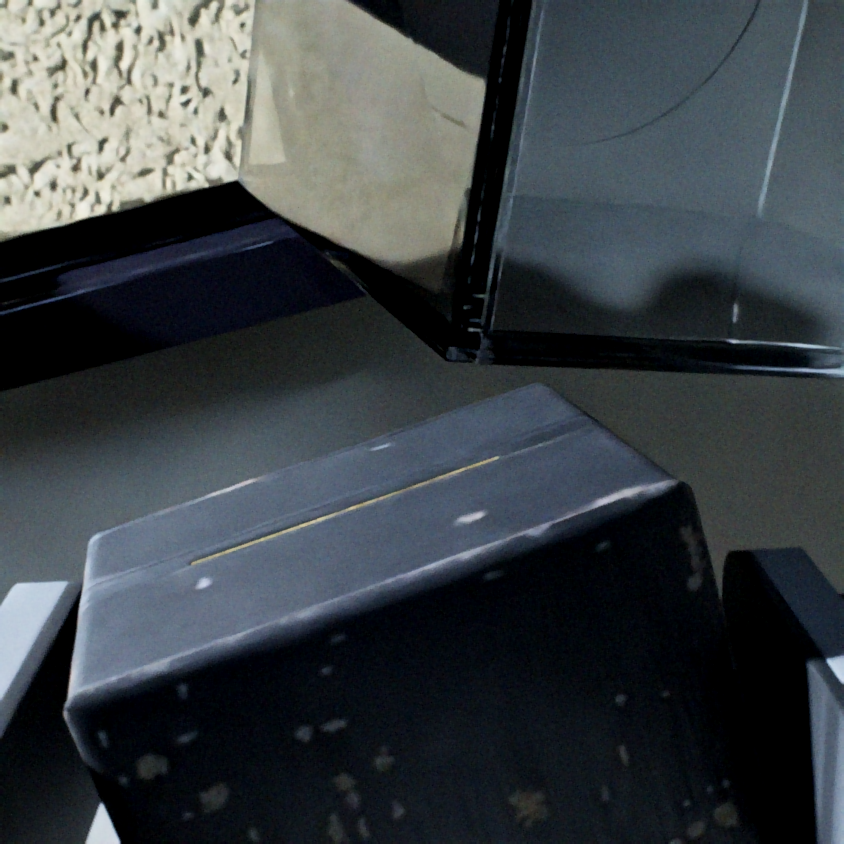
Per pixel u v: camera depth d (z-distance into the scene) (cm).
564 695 10.3
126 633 10.5
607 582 10.2
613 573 10.2
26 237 17.2
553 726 10.4
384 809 10.2
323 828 10.2
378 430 18.7
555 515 10.3
